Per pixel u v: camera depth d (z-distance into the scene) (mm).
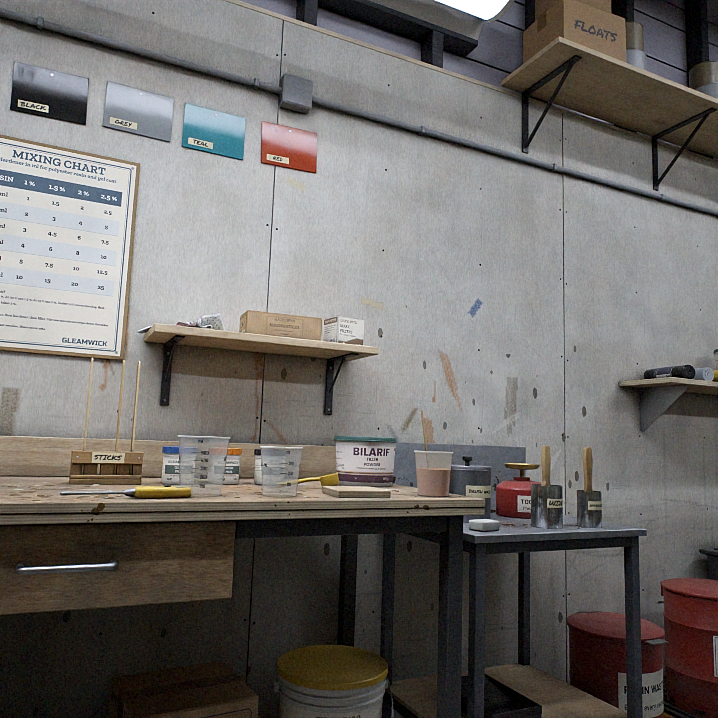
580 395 2496
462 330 2285
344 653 1625
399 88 2276
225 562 1195
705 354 2846
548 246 2507
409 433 2146
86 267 1750
